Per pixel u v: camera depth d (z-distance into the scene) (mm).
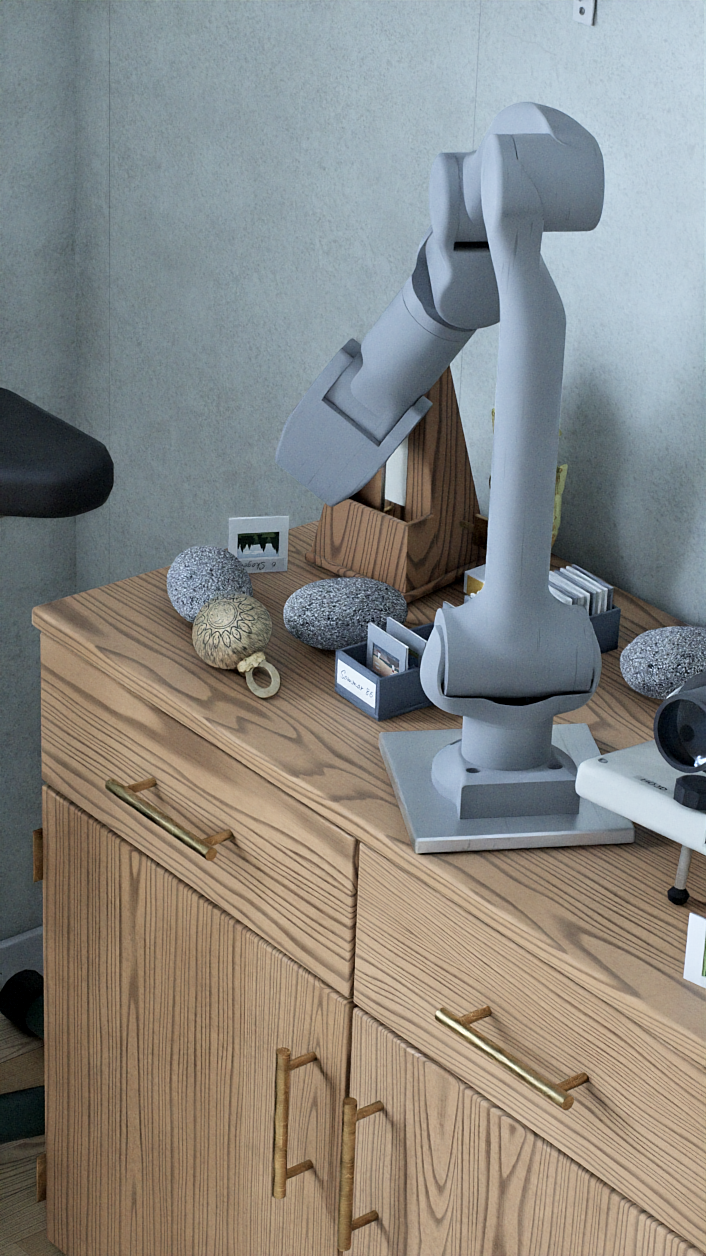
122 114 3080
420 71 2712
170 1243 2681
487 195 2113
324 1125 2444
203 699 2450
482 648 2247
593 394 2643
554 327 2153
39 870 2688
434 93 2704
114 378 3211
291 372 2970
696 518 2582
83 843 2624
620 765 2227
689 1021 2074
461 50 2663
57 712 2602
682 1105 2092
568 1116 2194
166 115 3022
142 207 3094
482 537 2622
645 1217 2156
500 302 2161
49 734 2622
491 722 2273
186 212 3037
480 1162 2292
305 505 3007
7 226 3143
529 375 2164
